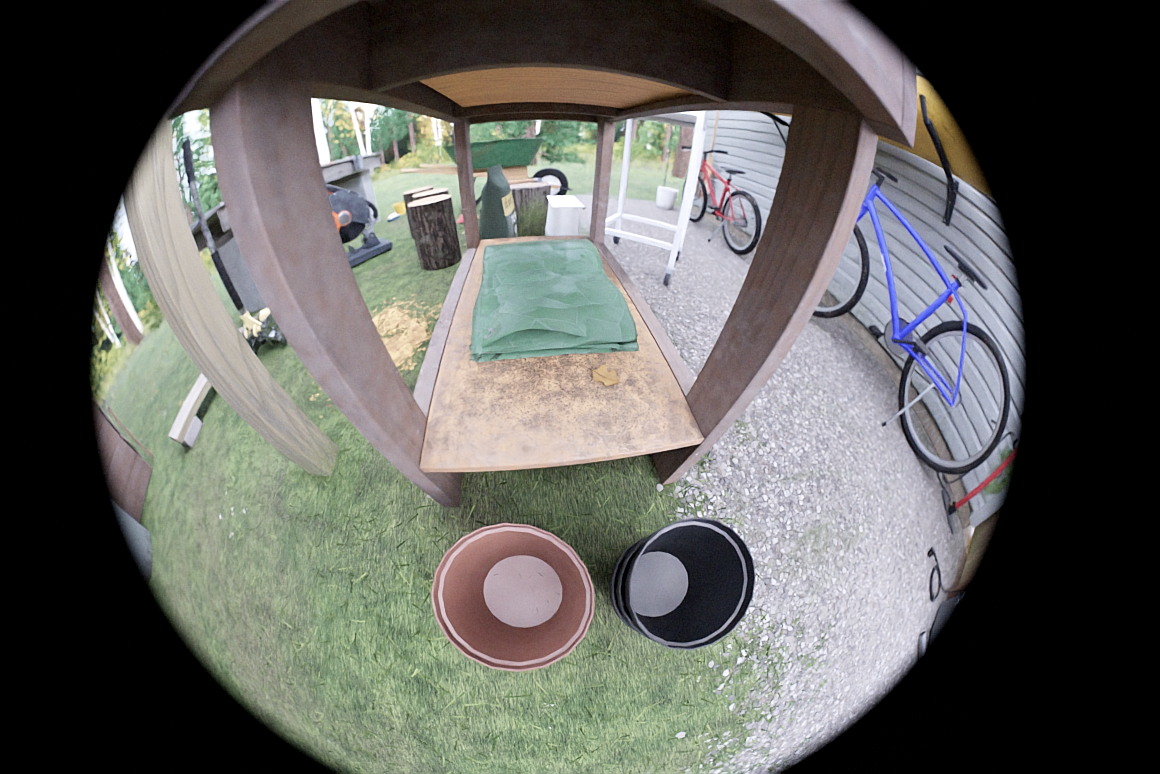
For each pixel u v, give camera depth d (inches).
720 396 13.57
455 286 27.56
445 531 17.88
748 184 68.44
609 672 10.29
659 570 13.20
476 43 5.52
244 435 20.06
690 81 7.13
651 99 14.07
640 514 19.43
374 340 10.20
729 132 66.48
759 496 19.43
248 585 8.14
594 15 4.78
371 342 9.95
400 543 16.56
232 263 32.12
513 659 8.30
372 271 52.03
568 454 14.43
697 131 26.68
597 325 20.90
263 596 8.33
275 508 15.42
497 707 7.83
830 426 24.18
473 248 35.77
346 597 11.94
